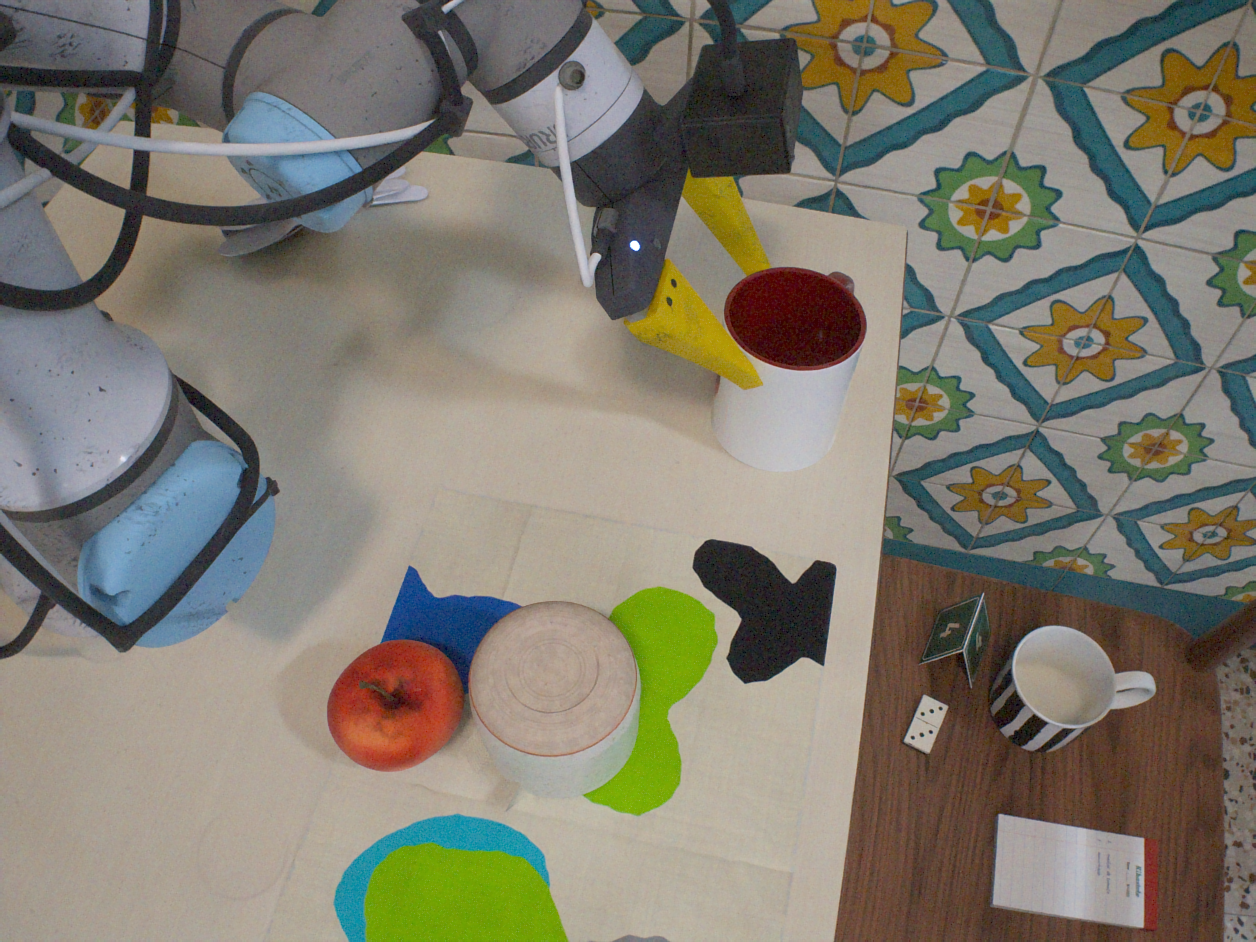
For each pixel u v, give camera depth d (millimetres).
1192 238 810
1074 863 731
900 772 784
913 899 725
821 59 759
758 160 422
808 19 733
